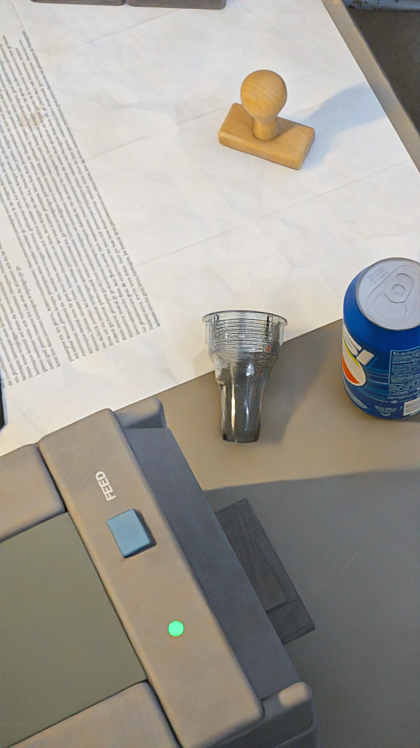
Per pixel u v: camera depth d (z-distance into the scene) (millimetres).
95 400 1072
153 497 867
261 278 1109
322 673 988
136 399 1071
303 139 1138
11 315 1101
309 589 1012
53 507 865
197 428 1062
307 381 1075
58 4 1217
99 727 812
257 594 897
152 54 1195
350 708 978
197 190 1142
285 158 1134
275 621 922
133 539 852
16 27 1209
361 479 1043
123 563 850
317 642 997
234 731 812
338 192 1138
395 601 1007
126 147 1159
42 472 874
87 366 1083
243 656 842
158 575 846
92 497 866
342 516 1033
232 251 1119
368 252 1116
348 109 1169
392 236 1121
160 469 896
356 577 1014
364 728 973
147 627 834
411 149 1153
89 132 1166
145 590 843
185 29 1204
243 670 825
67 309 1102
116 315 1099
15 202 1141
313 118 1166
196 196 1140
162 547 853
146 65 1190
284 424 1062
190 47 1197
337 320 1095
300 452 1053
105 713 815
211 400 1071
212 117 1169
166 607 838
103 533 857
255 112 1097
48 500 866
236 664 825
